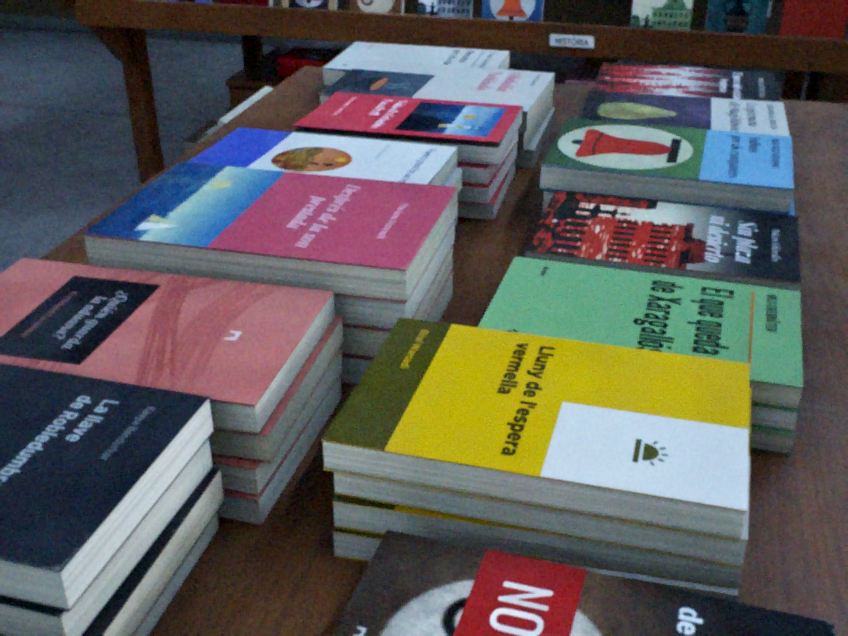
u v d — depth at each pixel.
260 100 1.308
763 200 0.877
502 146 0.962
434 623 0.468
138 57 2.961
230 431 0.574
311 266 0.687
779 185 0.870
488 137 0.951
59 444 0.512
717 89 1.200
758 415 0.649
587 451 0.529
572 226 0.844
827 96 2.435
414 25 2.534
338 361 0.693
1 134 3.876
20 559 0.438
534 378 0.592
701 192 0.889
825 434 0.672
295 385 0.617
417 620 0.470
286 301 0.667
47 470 0.493
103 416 0.533
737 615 0.471
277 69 3.029
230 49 4.934
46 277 0.699
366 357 0.714
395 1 2.585
